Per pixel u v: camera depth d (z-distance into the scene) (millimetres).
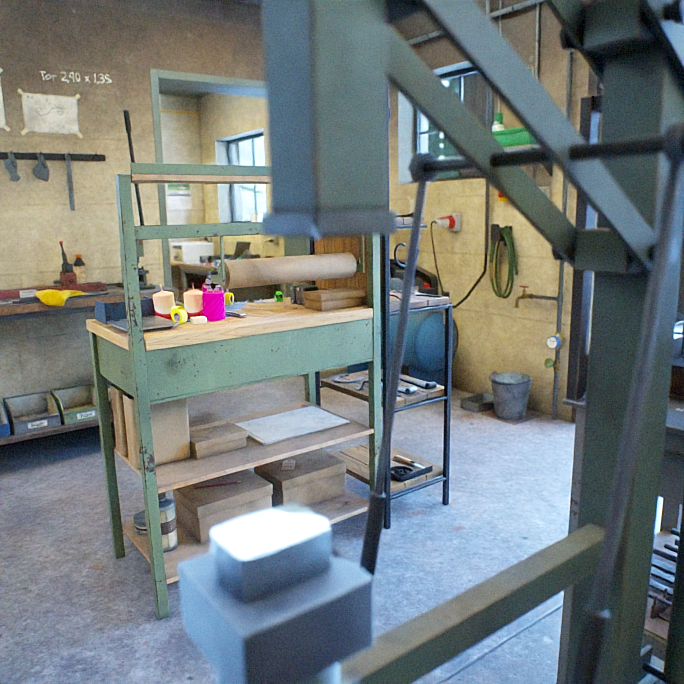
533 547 2303
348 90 517
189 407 4120
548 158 698
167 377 1828
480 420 3738
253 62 4107
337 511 2352
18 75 3308
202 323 2008
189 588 591
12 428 3090
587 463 972
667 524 1602
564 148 668
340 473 2464
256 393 4415
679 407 1211
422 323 3983
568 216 3511
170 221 7194
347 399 4226
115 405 2109
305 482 2361
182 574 602
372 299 2247
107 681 1663
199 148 7265
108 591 2080
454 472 2997
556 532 2407
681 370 1258
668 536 1579
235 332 1932
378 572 2169
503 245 3913
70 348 3694
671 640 1028
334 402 4165
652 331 596
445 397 2550
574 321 1243
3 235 3388
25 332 3531
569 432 3496
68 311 3057
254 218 6510
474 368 4257
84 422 3212
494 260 3988
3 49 3245
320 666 557
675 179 584
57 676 1682
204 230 1835
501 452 3231
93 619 1931
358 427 2360
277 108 545
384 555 2278
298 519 604
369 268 2236
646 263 807
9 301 2935
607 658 987
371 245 2209
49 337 3614
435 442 3397
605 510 957
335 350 2182
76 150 3545
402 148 4590
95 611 1972
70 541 2413
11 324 3481
